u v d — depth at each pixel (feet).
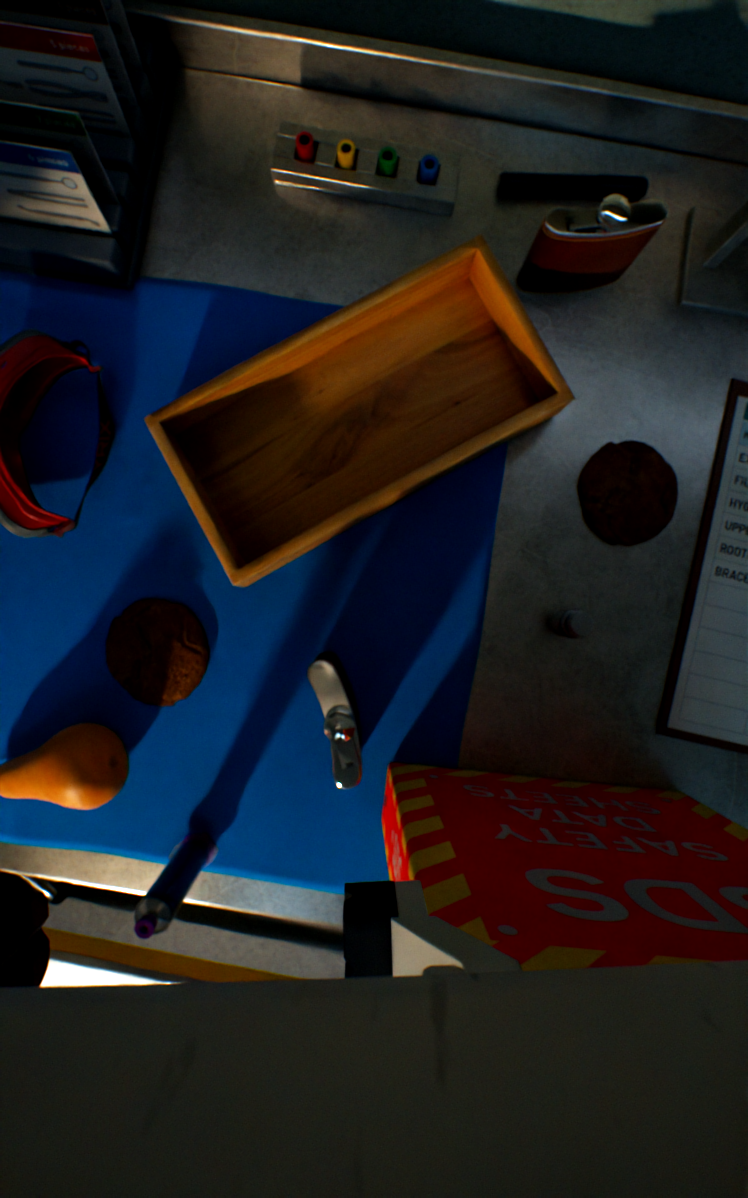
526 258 1.676
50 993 0.230
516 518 1.792
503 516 1.791
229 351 1.784
